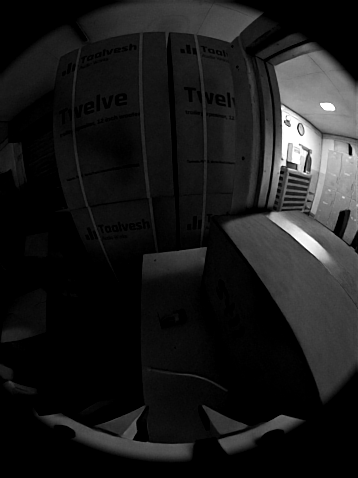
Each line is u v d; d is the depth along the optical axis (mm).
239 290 137
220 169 465
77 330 700
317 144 1426
